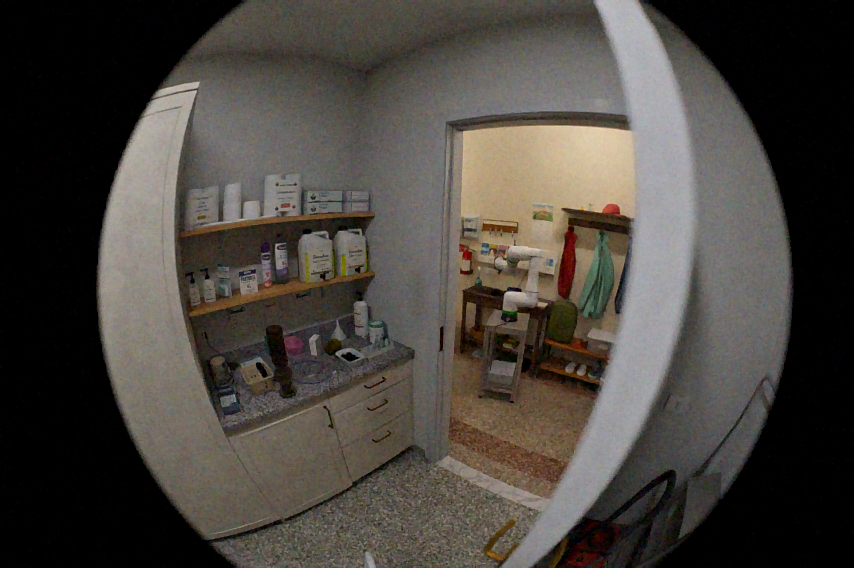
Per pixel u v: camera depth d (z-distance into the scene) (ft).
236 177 3.654
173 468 1.511
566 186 8.897
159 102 0.939
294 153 4.489
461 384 9.394
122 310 1.213
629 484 3.011
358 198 5.247
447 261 4.804
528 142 9.357
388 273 5.555
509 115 3.472
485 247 11.305
